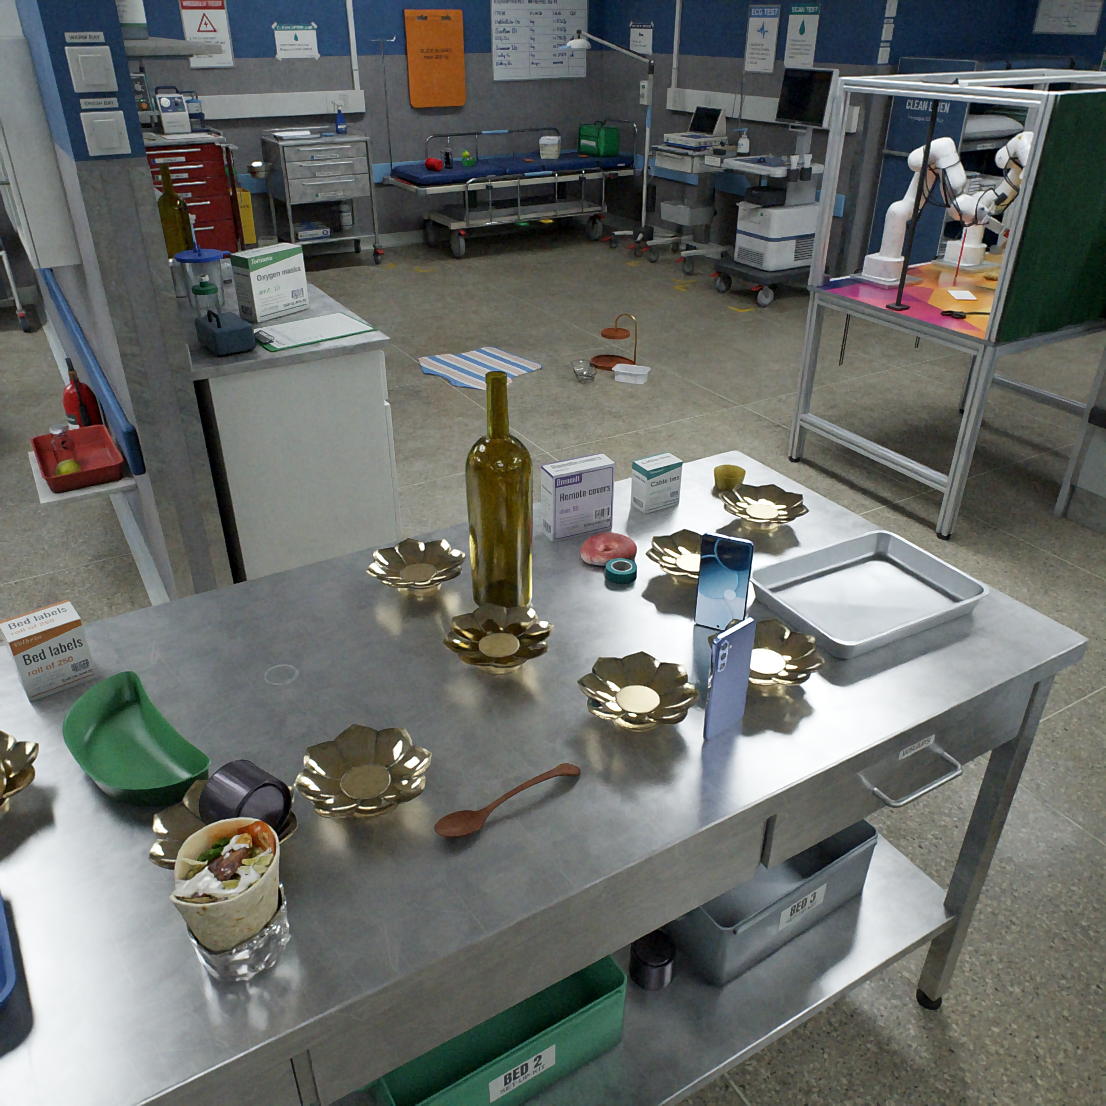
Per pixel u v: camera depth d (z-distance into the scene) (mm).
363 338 2638
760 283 5980
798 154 5598
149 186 2125
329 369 2601
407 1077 1417
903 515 3583
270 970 899
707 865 1133
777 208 5911
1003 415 4471
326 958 910
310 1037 863
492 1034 1477
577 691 1268
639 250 7326
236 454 2571
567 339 5507
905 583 1502
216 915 808
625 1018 1505
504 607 1370
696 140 6467
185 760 1127
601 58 7944
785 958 1600
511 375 4945
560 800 1092
